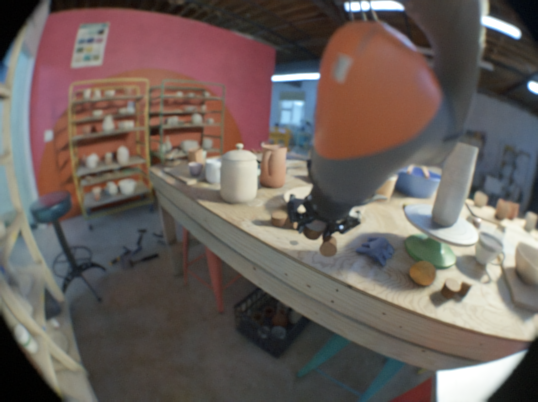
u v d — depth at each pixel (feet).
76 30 3.418
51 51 2.906
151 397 1.517
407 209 1.617
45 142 4.253
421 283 1.096
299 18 9.372
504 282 0.836
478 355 0.509
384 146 0.483
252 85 12.428
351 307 1.237
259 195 2.638
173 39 7.391
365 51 0.353
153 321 3.142
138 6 6.414
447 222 1.269
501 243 1.068
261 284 2.090
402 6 0.339
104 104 6.122
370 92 0.400
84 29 3.719
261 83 12.964
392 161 0.518
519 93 6.062
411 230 1.916
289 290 1.815
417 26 7.037
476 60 0.274
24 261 2.566
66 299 2.397
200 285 4.488
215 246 2.564
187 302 3.891
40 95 3.365
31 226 4.033
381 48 0.336
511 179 8.681
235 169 2.156
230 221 1.928
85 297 2.949
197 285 4.469
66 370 0.897
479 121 10.288
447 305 0.870
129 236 5.844
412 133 0.425
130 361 2.046
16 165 3.099
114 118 6.731
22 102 2.549
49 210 2.150
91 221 6.120
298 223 1.236
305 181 3.395
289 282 1.595
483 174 10.347
